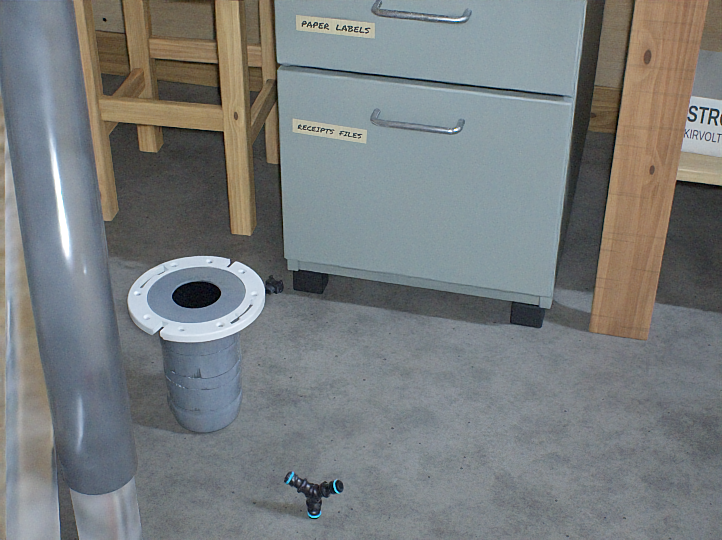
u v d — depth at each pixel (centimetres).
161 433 162.3
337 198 175.4
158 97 224.4
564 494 152.9
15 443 46.8
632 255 171.7
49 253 41.3
